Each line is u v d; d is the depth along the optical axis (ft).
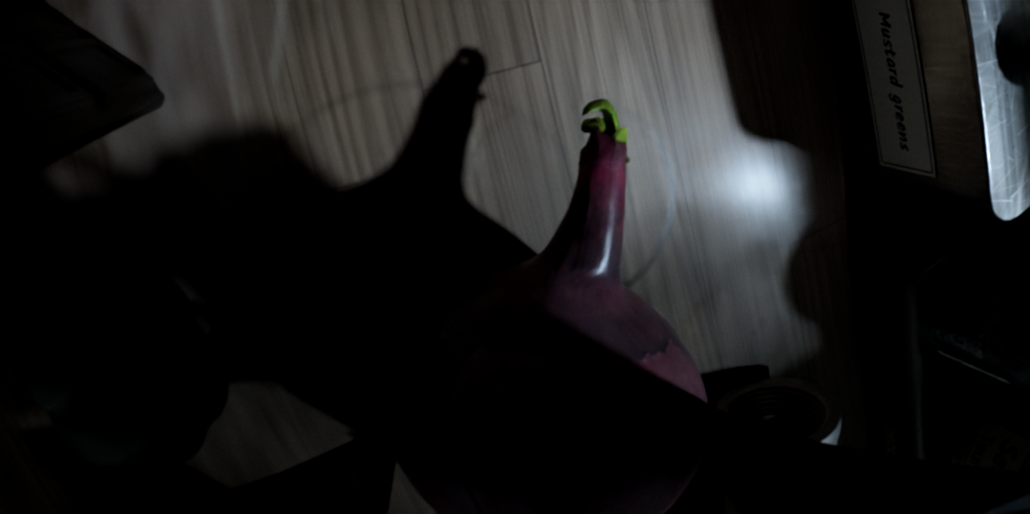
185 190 0.439
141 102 0.375
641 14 0.622
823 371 0.714
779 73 0.688
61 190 0.387
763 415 0.658
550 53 0.584
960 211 0.739
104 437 0.289
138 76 0.394
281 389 0.460
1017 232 0.791
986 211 0.553
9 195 0.363
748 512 0.370
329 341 0.484
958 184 0.580
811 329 0.705
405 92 0.527
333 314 0.488
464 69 0.550
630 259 0.611
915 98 0.608
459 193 0.544
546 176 0.578
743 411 0.648
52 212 0.381
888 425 0.703
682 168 0.637
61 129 0.243
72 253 0.387
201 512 0.221
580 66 0.595
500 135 0.562
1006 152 0.546
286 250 0.475
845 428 0.732
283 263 0.473
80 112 0.272
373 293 0.505
